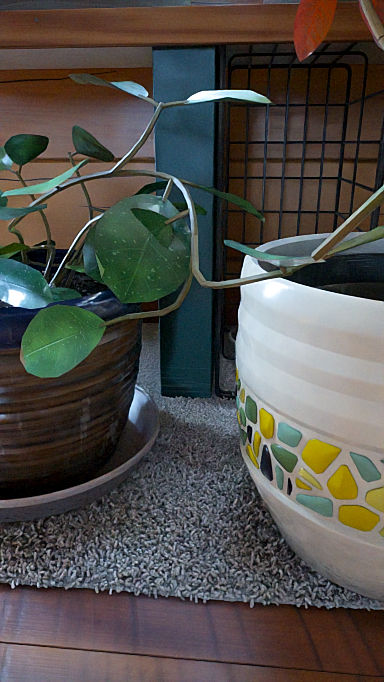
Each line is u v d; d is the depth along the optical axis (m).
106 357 0.495
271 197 0.983
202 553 0.466
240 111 0.936
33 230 1.052
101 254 0.298
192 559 0.458
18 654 0.387
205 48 0.587
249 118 0.938
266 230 1.006
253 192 0.983
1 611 0.423
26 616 0.418
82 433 0.512
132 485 0.558
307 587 0.436
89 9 0.563
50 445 0.496
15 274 0.408
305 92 0.914
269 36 0.555
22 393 0.457
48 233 0.589
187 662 0.381
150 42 0.569
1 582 0.444
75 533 0.489
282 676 0.371
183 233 0.326
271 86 0.916
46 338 0.349
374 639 0.398
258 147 0.954
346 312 0.314
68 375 0.471
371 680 0.368
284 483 0.394
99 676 0.371
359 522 0.354
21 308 0.430
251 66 0.839
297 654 0.387
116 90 0.943
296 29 0.437
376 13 0.373
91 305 0.457
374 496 0.338
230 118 0.942
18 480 0.512
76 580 0.445
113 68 0.931
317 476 0.361
